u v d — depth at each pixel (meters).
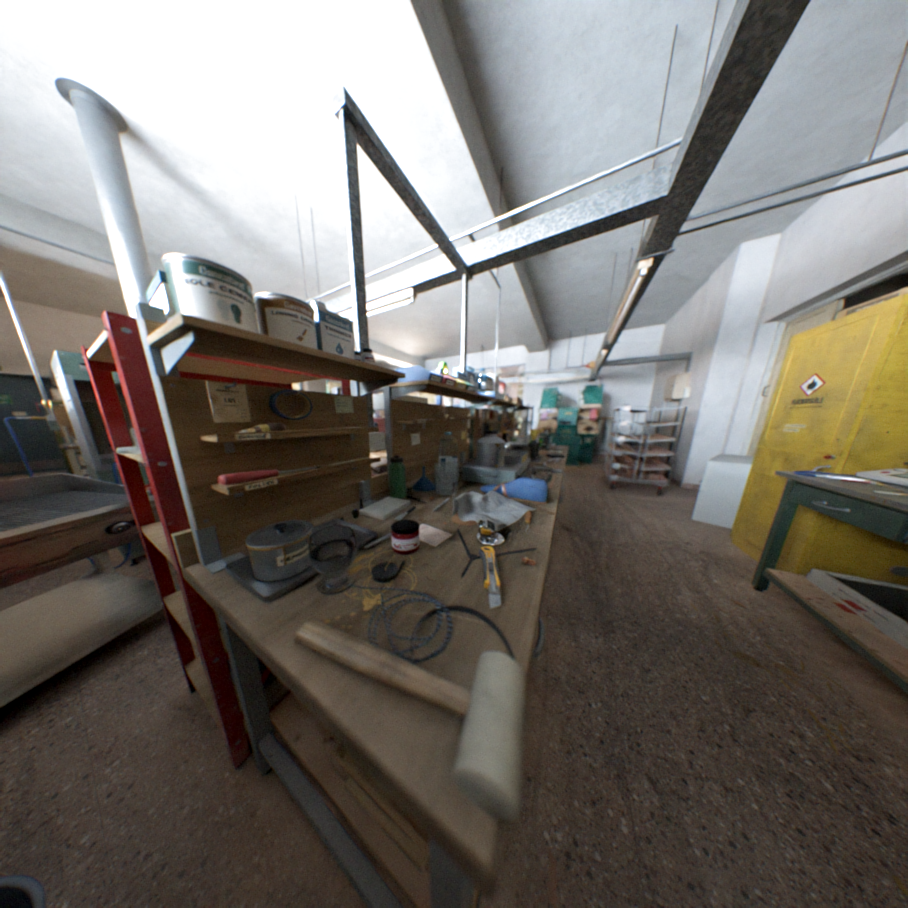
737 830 0.544
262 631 0.337
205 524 0.468
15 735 0.712
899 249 1.480
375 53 1.051
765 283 2.554
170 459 0.471
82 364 1.288
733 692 0.818
